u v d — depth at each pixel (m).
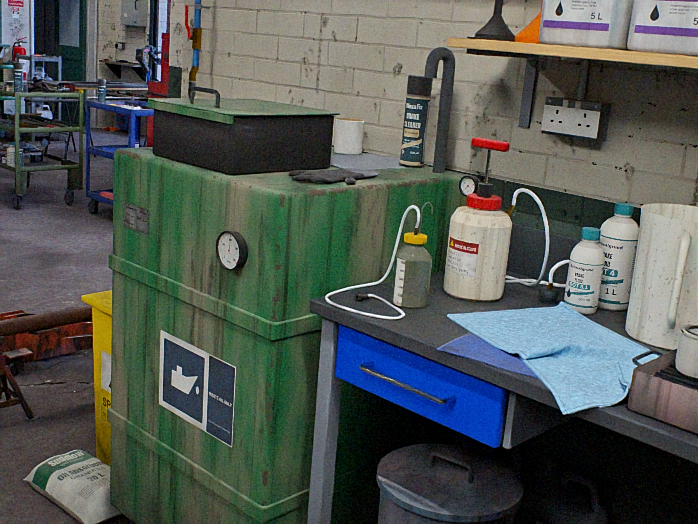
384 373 1.752
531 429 1.628
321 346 1.885
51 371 3.641
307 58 2.677
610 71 1.993
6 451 2.952
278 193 1.822
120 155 2.223
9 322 3.138
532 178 2.173
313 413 2.032
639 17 1.680
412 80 2.268
